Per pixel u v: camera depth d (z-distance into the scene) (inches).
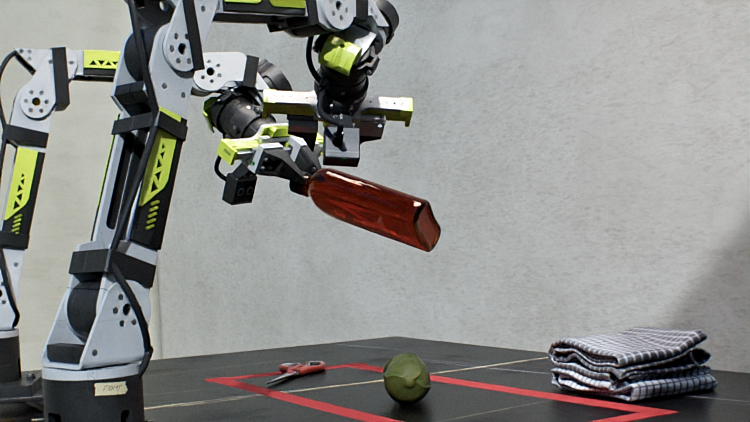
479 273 99.25
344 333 122.31
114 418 39.55
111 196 43.32
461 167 101.24
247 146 60.32
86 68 59.94
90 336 39.57
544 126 90.43
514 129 94.02
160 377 71.08
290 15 48.55
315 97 55.42
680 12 76.41
